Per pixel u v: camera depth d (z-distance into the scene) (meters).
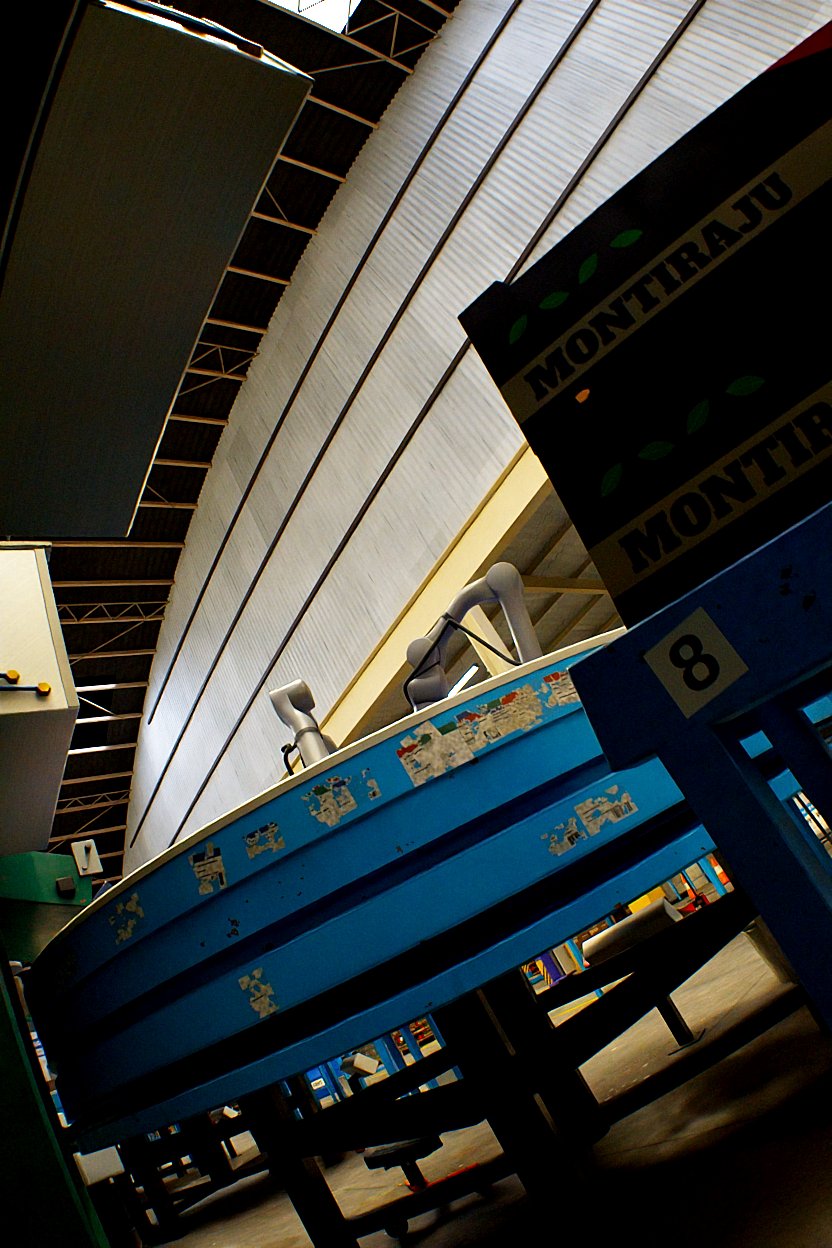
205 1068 0.791
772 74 0.389
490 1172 1.438
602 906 0.780
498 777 0.863
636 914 2.481
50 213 0.364
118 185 0.372
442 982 0.751
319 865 0.833
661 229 0.453
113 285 0.427
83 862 1.165
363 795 0.860
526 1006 1.573
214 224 0.427
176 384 0.520
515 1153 0.891
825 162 0.370
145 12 0.314
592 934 8.660
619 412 0.475
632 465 0.467
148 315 0.460
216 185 0.404
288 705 1.312
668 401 0.450
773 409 0.402
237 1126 3.200
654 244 0.457
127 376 0.492
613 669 0.453
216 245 0.441
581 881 0.802
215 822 0.884
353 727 11.165
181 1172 5.749
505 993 1.583
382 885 0.823
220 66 0.338
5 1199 0.364
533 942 0.762
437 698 1.403
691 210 0.437
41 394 0.465
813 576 0.371
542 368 0.519
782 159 0.390
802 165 0.381
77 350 0.453
